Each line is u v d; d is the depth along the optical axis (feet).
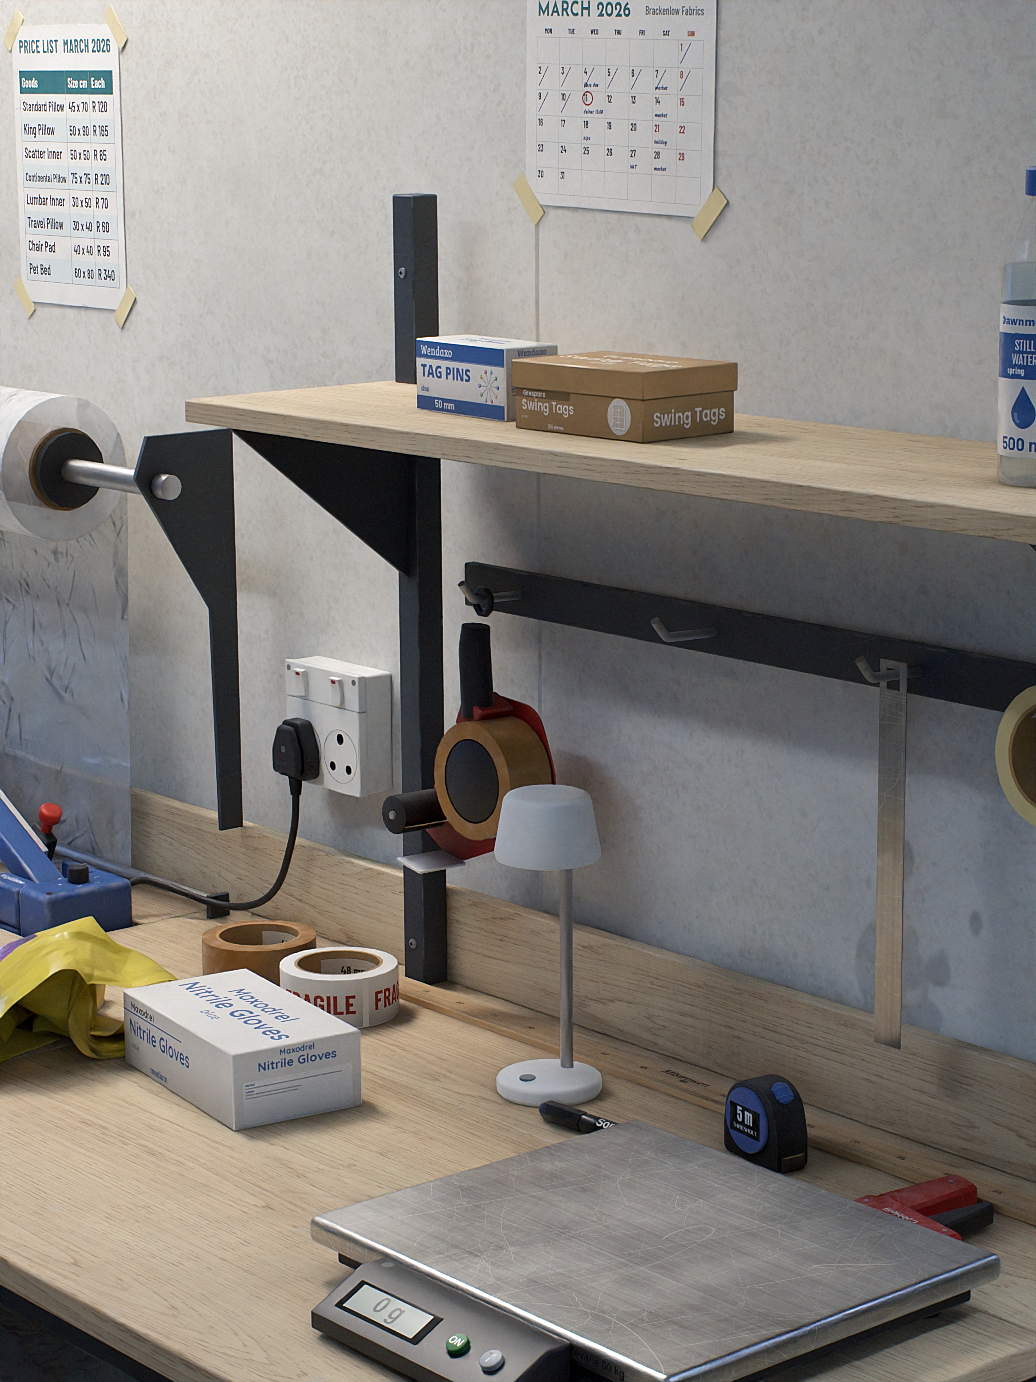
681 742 8.874
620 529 8.949
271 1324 7.058
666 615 8.615
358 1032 8.483
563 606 8.946
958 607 7.991
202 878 10.666
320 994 9.174
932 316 7.924
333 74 9.687
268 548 10.304
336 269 9.811
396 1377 6.768
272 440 8.978
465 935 9.577
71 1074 8.813
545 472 7.713
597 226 8.848
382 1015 9.245
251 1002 8.744
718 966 8.782
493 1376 6.572
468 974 9.592
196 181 10.332
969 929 8.116
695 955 8.953
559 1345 6.608
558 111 8.900
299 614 10.220
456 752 9.045
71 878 10.260
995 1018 8.089
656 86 8.577
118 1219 7.706
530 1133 8.302
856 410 8.172
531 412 8.065
